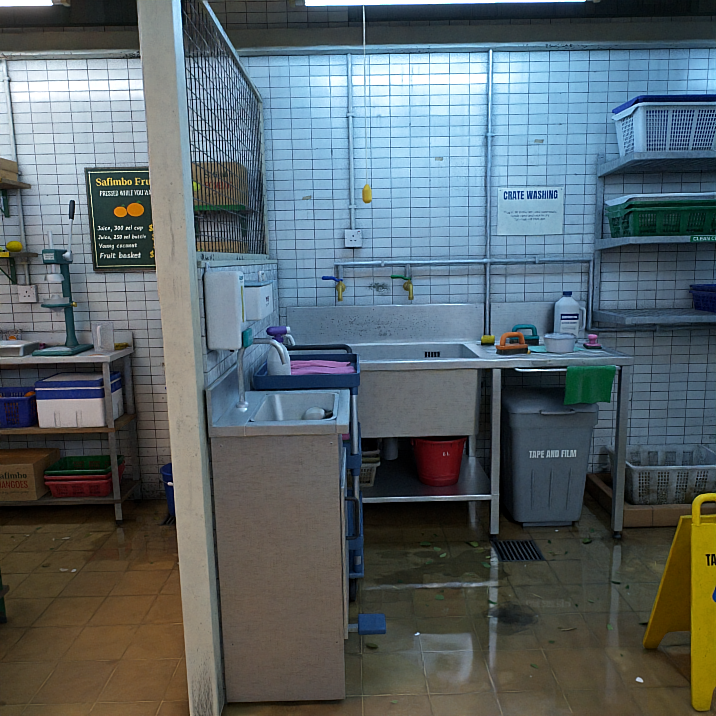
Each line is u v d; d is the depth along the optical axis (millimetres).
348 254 3225
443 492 2845
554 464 2893
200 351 1643
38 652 2094
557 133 3141
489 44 2999
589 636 2120
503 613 2266
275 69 3076
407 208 3191
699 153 2760
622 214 2923
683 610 1989
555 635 2130
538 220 3204
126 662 2032
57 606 2374
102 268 3207
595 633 2136
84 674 1977
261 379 2166
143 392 3329
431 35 2989
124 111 3099
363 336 3272
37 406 3031
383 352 3220
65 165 3137
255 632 1775
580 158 3162
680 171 3178
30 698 1873
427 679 1921
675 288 3273
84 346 3150
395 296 3263
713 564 1790
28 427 3072
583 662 1986
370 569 2607
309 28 2978
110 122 3106
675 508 2941
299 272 3237
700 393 3366
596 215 3192
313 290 3252
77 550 2834
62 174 3144
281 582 1751
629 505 2978
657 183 3186
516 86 3102
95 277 3228
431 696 1846
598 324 3299
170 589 2480
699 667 1769
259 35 2980
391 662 2005
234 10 3030
